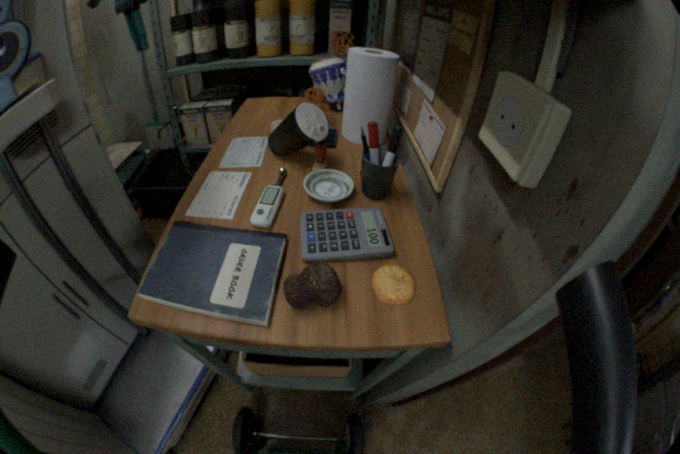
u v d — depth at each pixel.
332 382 0.757
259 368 0.663
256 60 0.860
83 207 0.515
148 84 1.250
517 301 0.212
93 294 0.612
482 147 0.291
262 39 0.818
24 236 0.354
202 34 0.778
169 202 1.426
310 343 0.309
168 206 1.451
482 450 0.655
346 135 0.657
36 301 0.396
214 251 0.387
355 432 0.654
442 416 0.806
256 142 0.640
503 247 0.248
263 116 0.760
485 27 0.216
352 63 0.519
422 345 0.310
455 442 0.712
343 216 0.443
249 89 1.378
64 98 0.375
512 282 0.225
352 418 0.718
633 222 0.101
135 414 0.634
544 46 0.141
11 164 0.281
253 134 0.676
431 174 0.436
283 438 0.701
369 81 0.524
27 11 0.142
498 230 0.260
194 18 0.726
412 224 0.456
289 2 0.753
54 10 0.216
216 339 0.318
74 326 0.534
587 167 0.124
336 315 0.337
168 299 0.325
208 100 1.097
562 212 0.157
